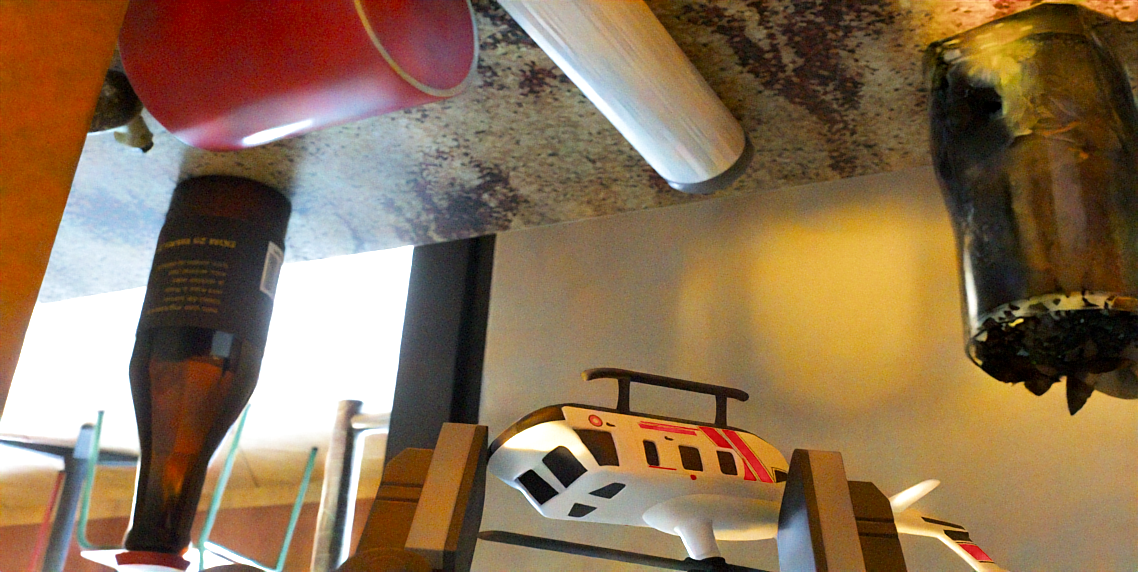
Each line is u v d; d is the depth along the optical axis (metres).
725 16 0.527
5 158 0.388
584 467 0.199
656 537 0.773
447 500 0.189
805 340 0.803
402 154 0.636
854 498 0.202
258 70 0.451
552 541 0.181
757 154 0.626
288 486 4.243
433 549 0.178
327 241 0.727
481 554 0.811
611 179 0.653
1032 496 0.703
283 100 0.460
